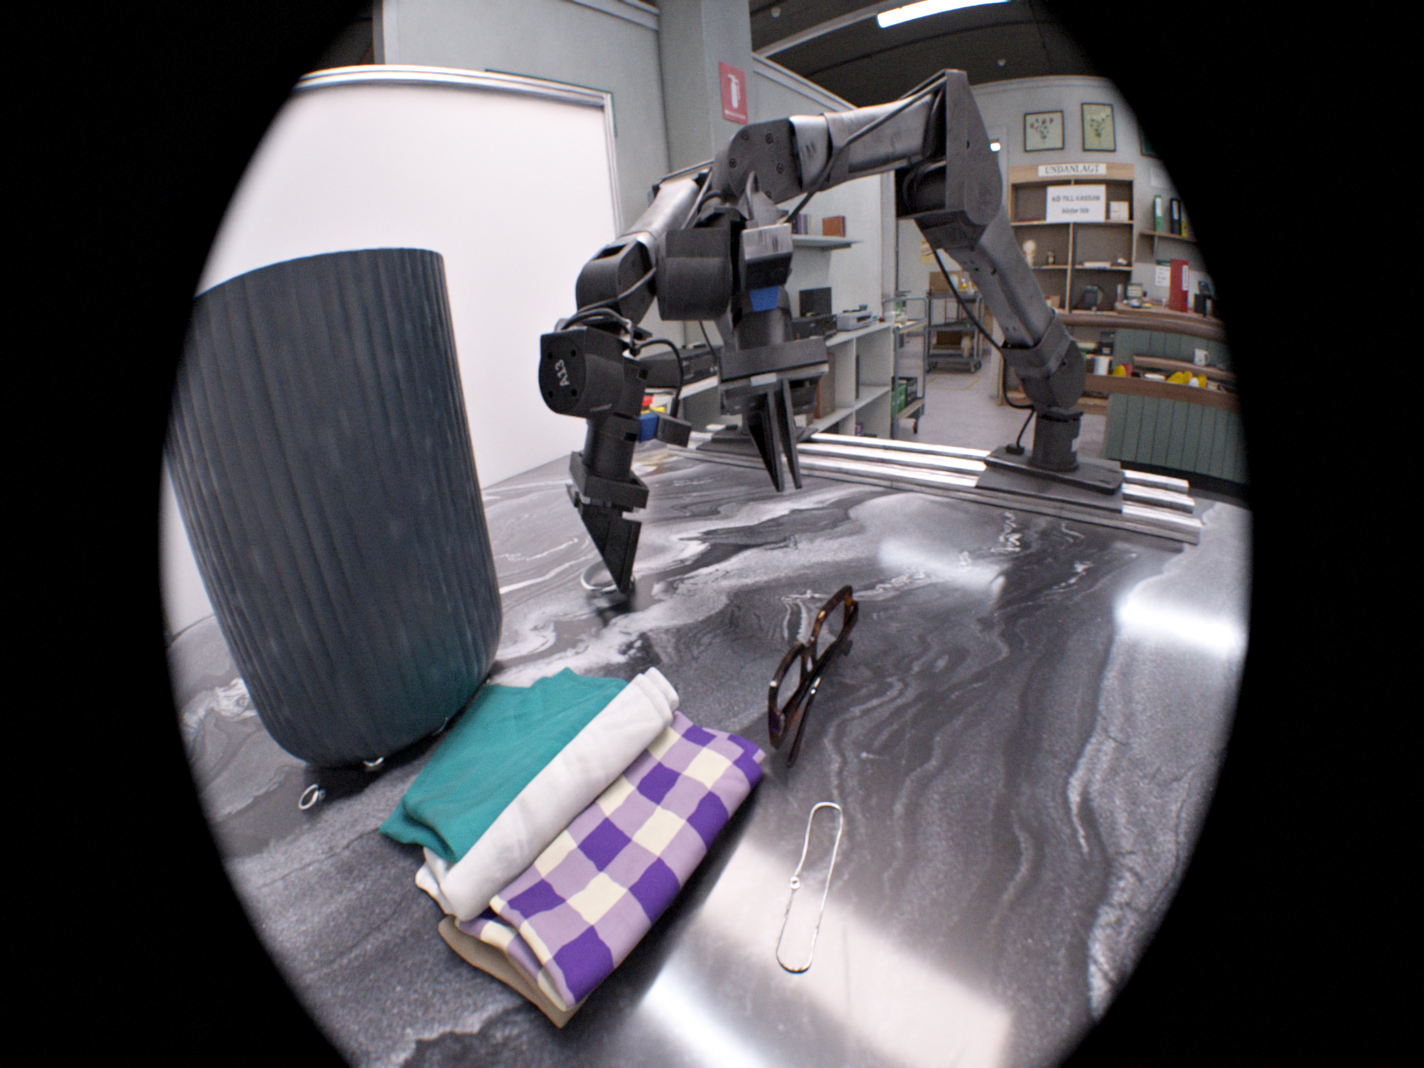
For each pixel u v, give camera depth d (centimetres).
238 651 30.4
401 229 81.4
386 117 75.4
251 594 28.4
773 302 43.4
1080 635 40.9
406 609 33.9
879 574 54.3
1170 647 37.3
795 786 32.6
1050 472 63.1
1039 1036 18.2
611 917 23.6
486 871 25.2
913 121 44.1
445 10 134.9
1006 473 67.4
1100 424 407.4
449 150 85.2
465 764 35.8
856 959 23.1
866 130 42.0
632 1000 22.7
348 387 28.5
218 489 25.8
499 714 41.6
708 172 60.6
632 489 51.3
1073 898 23.2
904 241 1040.4
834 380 304.4
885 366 359.9
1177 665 35.3
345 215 73.8
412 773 36.8
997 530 59.5
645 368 52.7
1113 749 30.4
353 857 30.4
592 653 48.1
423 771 36.7
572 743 30.9
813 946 23.8
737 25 203.8
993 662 39.9
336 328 27.3
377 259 29.0
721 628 49.1
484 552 42.1
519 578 64.0
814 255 337.2
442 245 87.6
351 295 27.7
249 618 28.9
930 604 48.2
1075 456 62.7
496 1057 20.6
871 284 421.3
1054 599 45.9
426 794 32.8
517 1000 22.9
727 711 39.3
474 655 40.1
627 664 46.0
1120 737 31.1
